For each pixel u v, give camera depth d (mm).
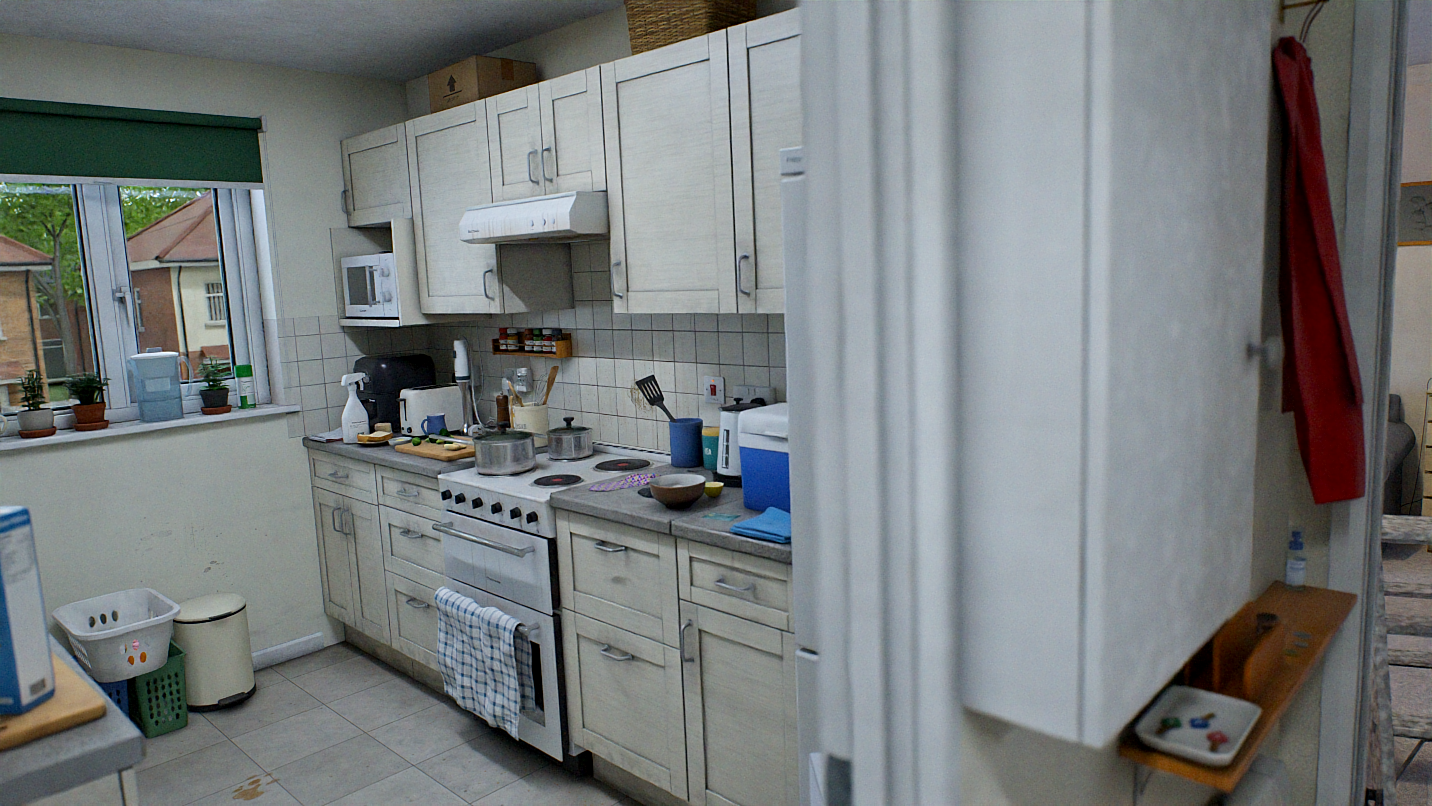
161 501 3432
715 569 2219
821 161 825
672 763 2414
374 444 3495
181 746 3104
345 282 3808
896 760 851
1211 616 993
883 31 765
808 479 1906
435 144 3331
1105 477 747
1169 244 823
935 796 848
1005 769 983
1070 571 776
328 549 3804
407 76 3914
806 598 1951
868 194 781
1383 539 2453
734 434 2589
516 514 2706
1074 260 740
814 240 841
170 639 3347
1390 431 4560
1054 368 763
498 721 2788
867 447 815
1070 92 726
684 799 2399
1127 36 724
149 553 3413
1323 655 1841
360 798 2745
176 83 3380
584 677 2653
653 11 2549
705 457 2841
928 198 775
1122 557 786
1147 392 805
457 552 2994
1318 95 1743
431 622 3258
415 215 3477
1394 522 2523
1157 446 833
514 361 3709
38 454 3147
